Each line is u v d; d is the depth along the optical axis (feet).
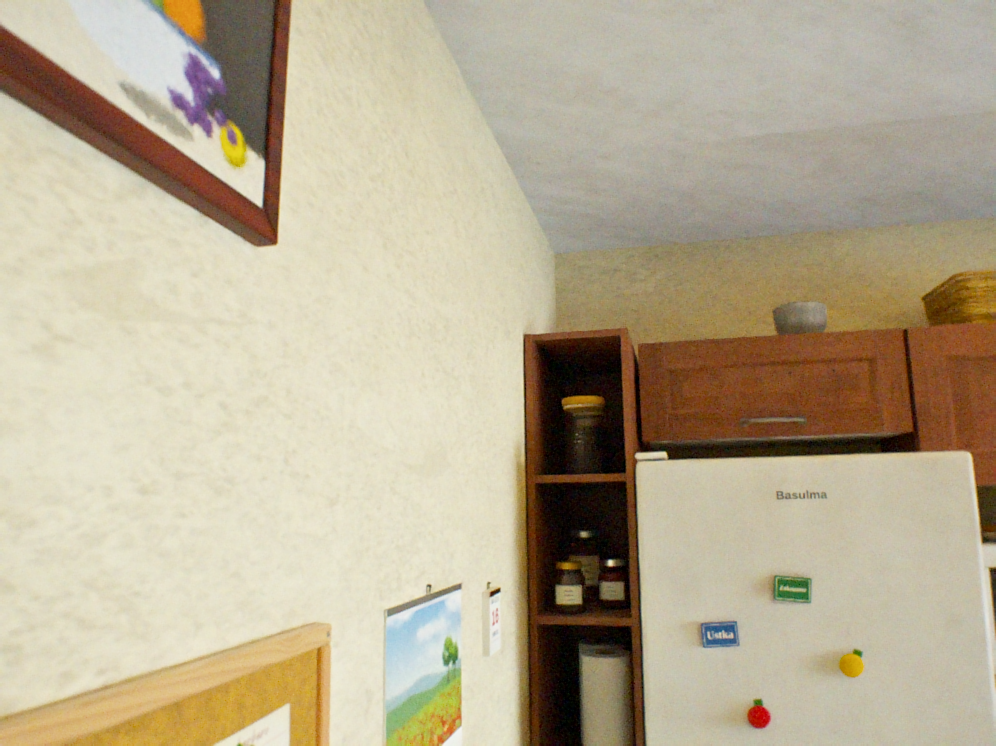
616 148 5.201
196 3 1.729
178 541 1.656
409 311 3.219
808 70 4.247
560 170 5.540
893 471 4.313
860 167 5.500
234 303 1.926
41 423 1.307
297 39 2.333
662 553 4.543
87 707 1.287
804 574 4.332
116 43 1.462
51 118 1.342
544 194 5.968
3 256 1.245
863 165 5.467
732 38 3.952
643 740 4.909
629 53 4.089
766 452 6.592
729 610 4.395
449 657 3.458
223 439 1.847
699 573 4.472
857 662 4.133
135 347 1.556
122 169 1.541
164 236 1.666
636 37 3.945
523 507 5.305
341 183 2.607
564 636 6.326
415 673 3.018
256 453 1.990
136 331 1.562
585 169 5.526
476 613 3.981
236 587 1.863
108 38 1.440
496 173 5.033
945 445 5.275
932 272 6.517
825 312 5.954
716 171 5.571
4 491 1.223
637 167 5.499
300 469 2.218
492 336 4.672
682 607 4.461
